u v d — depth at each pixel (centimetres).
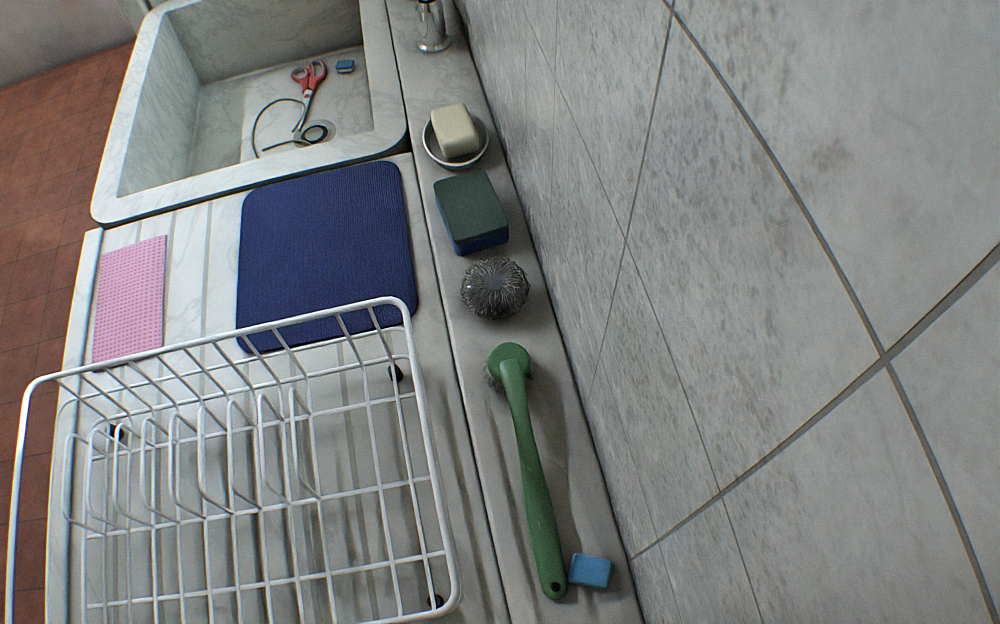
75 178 204.5
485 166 74.4
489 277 62.7
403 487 56.4
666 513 36.6
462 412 59.9
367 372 62.5
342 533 54.5
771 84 15.8
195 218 74.4
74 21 229.8
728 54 17.7
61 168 208.3
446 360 62.7
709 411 26.4
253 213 73.4
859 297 14.2
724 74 18.3
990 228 9.5
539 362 61.2
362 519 55.0
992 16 8.1
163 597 49.6
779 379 19.4
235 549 51.7
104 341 65.3
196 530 54.8
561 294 58.1
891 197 12.2
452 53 86.3
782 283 18.0
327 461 58.0
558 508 54.0
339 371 60.2
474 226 65.9
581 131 37.6
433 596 49.3
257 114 111.9
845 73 12.6
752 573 24.3
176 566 53.1
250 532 54.7
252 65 117.3
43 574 133.2
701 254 23.9
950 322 11.1
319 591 51.8
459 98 81.0
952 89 9.5
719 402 25.1
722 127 19.5
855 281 14.2
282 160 77.2
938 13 9.3
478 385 60.3
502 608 50.6
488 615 50.4
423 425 46.3
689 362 27.8
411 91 82.4
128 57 242.2
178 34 105.7
